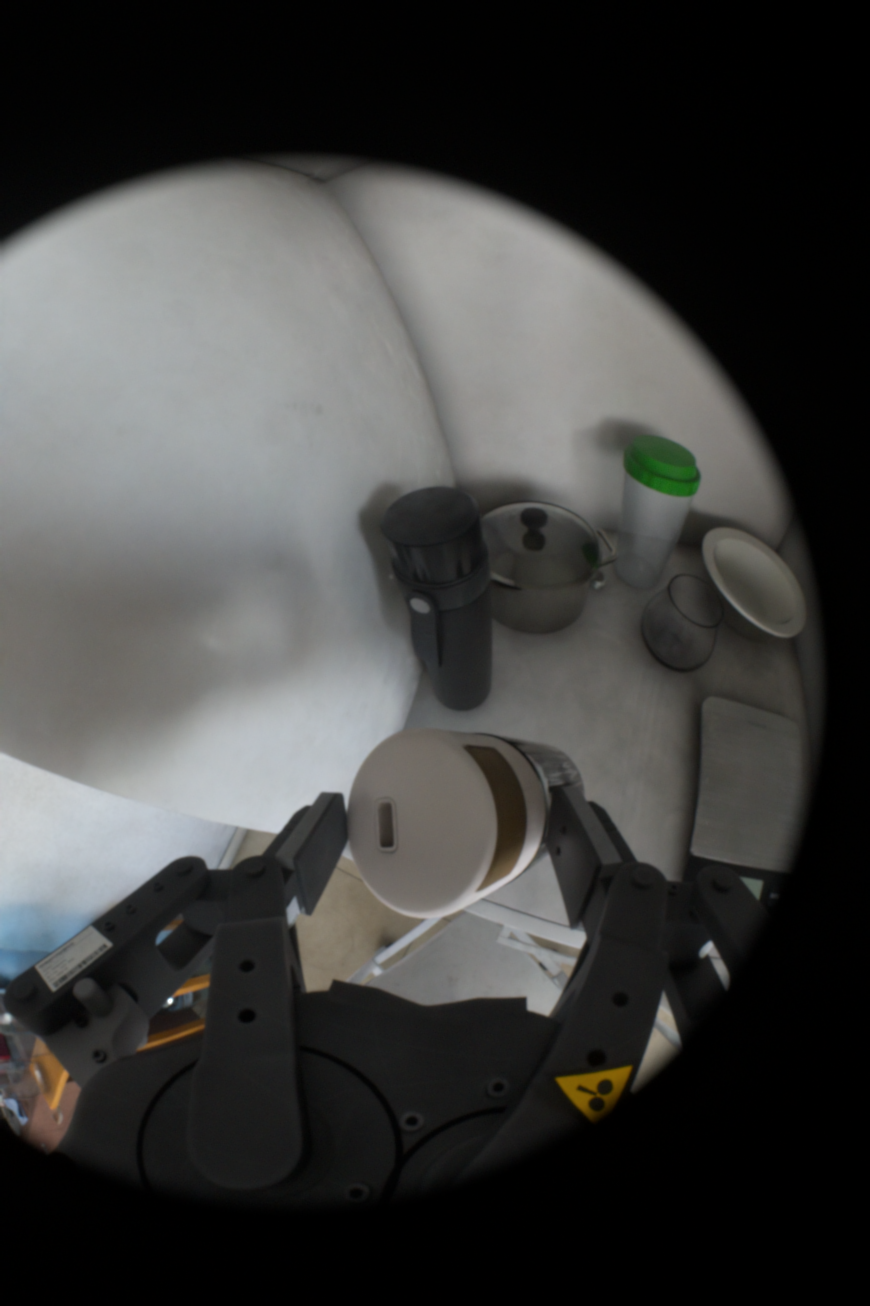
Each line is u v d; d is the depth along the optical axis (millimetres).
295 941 64
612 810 207
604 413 193
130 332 69
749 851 82
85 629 96
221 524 130
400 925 888
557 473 306
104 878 848
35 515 73
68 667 94
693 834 135
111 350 68
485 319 179
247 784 176
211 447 115
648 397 136
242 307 96
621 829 194
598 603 296
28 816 651
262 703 173
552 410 235
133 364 77
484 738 90
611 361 134
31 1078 274
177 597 122
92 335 60
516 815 66
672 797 172
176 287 70
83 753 102
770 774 88
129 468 92
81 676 98
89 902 804
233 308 94
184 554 120
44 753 90
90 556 91
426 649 233
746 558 135
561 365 179
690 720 184
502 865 62
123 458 89
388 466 236
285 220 79
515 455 322
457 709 335
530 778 79
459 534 156
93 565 93
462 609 201
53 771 93
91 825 806
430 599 197
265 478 142
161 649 121
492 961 305
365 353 181
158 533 109
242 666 157
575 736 260
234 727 160
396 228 112
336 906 1025
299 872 73
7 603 74
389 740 96
